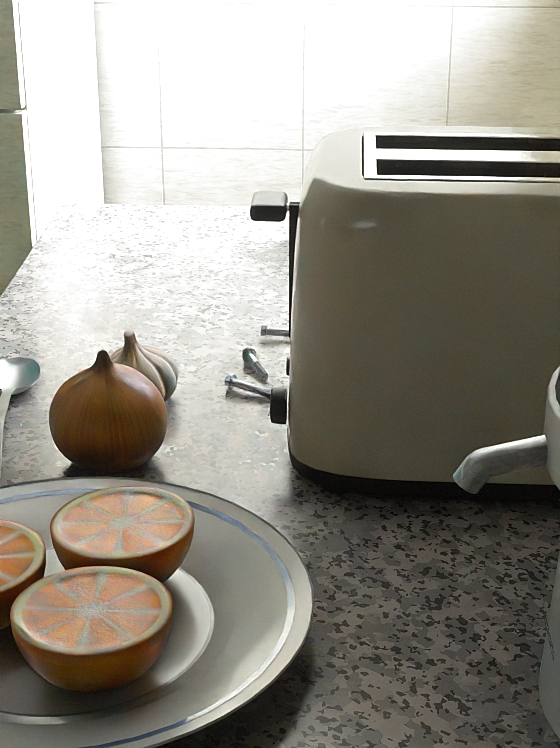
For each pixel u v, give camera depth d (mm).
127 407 821
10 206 1502
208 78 1878
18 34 1432
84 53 1779
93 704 628
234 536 743
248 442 883
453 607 712
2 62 1435
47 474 844
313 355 788
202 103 1893
